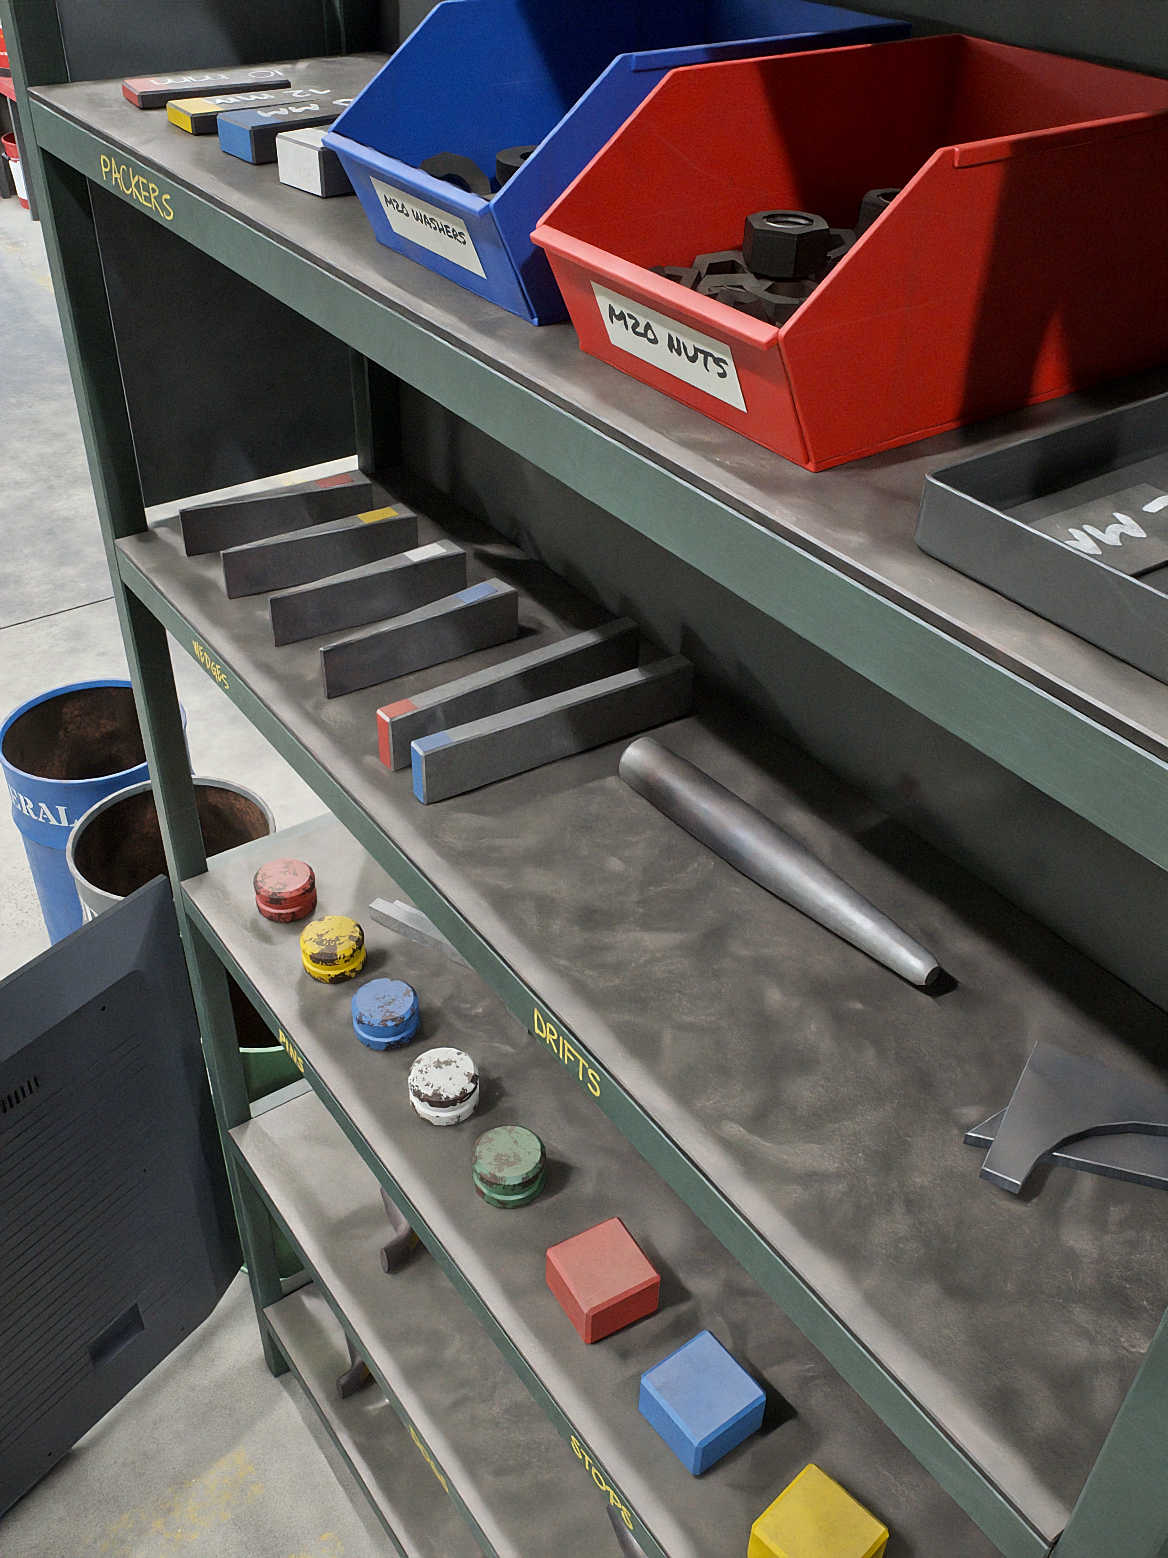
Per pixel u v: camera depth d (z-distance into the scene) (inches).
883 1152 26.49
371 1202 59.24
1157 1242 25.06
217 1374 74.09
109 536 45.24
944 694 16.86
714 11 28.56
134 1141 64.33
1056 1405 22.60
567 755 36.20
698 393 20.55
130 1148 64.28
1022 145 18.38
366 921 52.01
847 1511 33.78
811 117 23.13
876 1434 36.95
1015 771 16.34
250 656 39.68
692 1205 26.97
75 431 167.85
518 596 42.66
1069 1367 23.12
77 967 58.04
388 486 48.42
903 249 18.19
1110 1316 23.88
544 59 27.23
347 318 26.40
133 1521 68.05
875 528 18.13
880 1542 33.31
